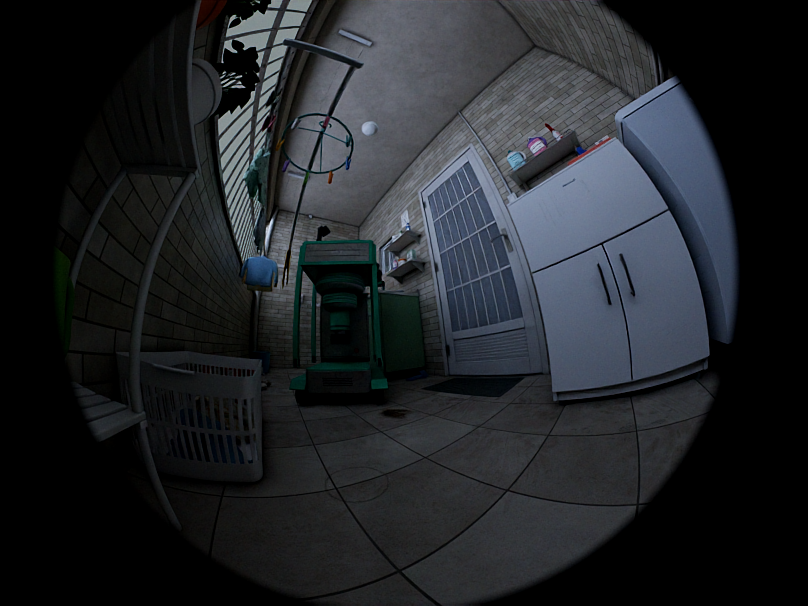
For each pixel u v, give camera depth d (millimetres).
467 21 708
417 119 1876
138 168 121
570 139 720
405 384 1403
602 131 577
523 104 1068
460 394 938
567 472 153
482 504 165
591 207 428
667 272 198
